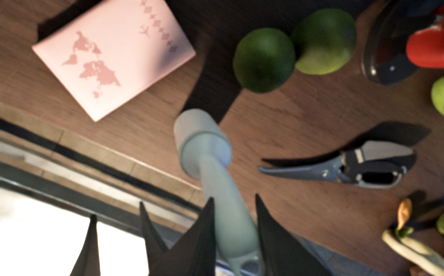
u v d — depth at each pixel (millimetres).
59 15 298
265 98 368
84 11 301
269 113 375
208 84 348
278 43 281
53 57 298
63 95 321
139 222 392
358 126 407
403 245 428
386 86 396
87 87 312
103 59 306
